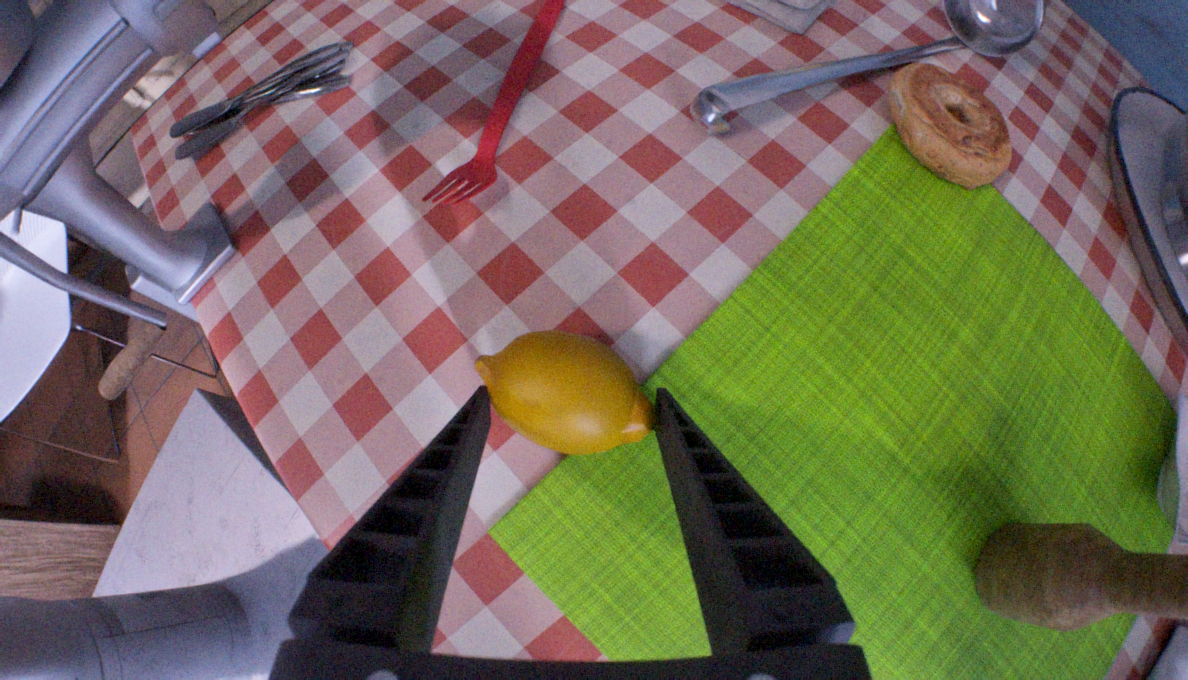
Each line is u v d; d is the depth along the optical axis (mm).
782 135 256
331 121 290
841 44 273
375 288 252
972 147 212
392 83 294
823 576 100
